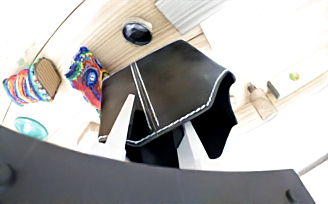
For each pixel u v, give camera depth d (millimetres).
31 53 168
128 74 154
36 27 144
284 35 233
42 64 169
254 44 244
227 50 248
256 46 248
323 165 222
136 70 154
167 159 150
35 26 142
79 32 173
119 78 156
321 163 227
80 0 141
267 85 341
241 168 345
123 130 68
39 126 284
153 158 156
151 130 89
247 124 367
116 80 156
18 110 242
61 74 215
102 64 223
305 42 252
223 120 157
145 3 167
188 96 97
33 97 179
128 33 173
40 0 121
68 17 154
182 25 183
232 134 376
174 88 108
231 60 267
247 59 271
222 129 150
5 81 163
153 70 139
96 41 191
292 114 334
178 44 162
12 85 162
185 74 116
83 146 349
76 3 142
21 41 148
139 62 166
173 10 165
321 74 300
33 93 174
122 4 161
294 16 199
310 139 278
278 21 208
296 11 190
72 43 182
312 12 189
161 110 98
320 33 231
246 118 376
